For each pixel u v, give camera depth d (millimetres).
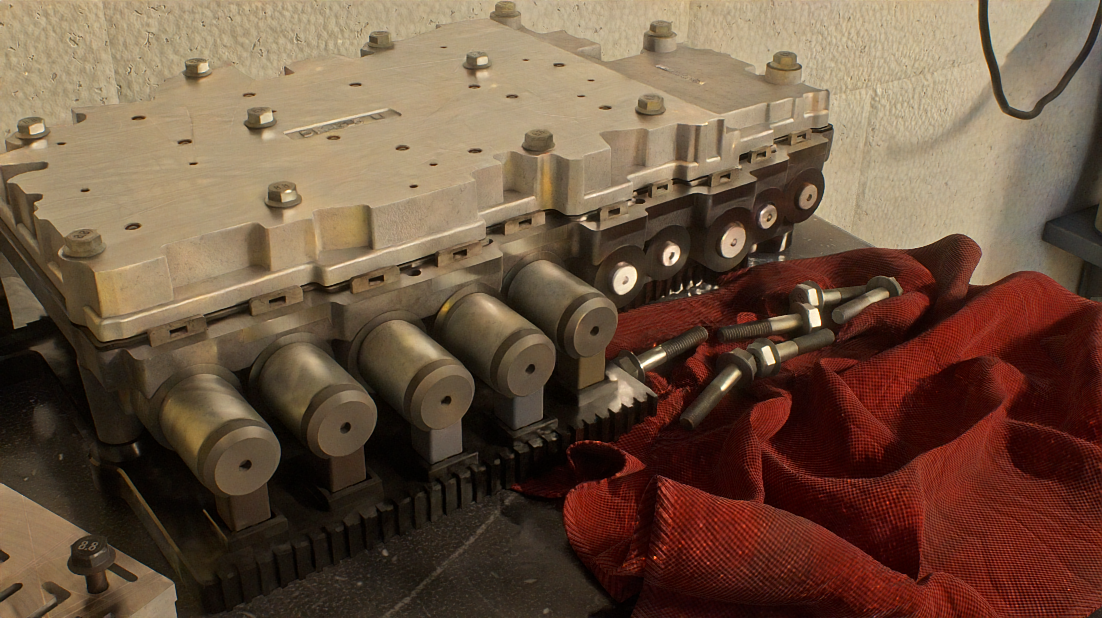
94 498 444
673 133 521
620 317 562
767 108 565
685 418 481
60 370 492
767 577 369
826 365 501
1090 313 545
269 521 403
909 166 1091
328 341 450
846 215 1072
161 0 672
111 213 435
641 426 479
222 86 554
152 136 500
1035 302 550
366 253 446
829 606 371
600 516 437
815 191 580
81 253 404
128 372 409
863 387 499
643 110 528
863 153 1052
